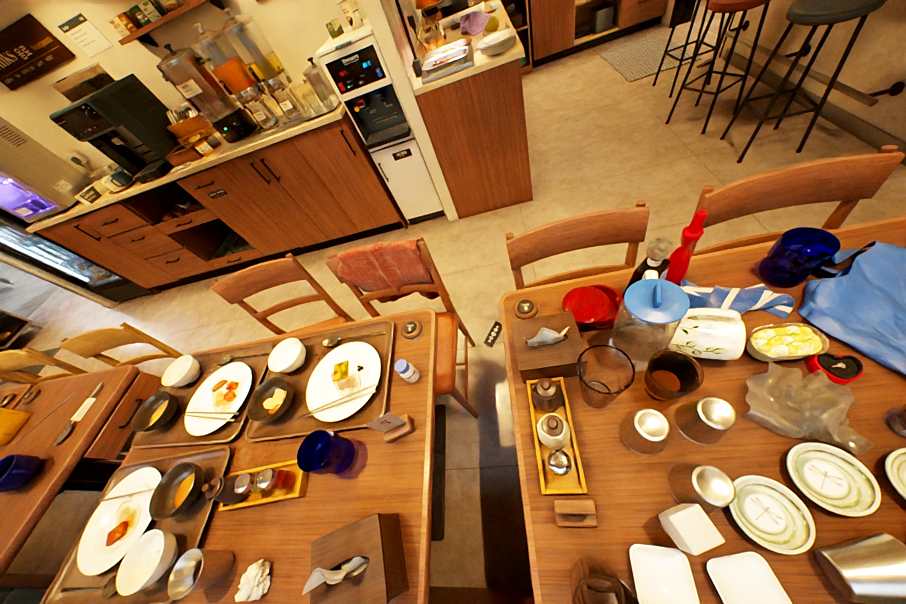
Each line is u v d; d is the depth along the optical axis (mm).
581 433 562
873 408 466
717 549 429
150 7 1608
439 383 1009
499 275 1809
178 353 1349
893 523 397
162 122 1946
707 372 559
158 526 701
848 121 1656
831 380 490
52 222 2161
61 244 2368
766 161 1719
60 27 1728
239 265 2694
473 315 1694
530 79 3319
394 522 546
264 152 1805
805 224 1434
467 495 1195
